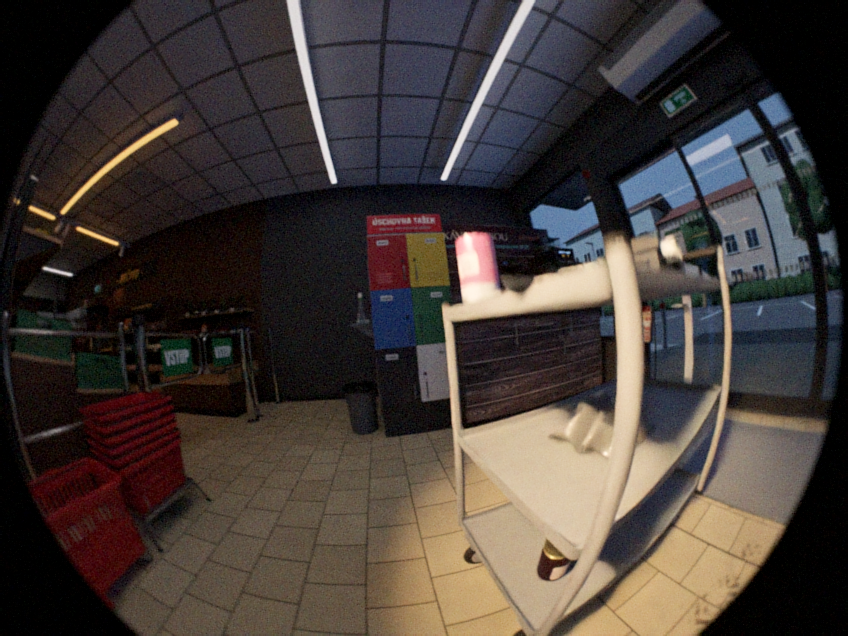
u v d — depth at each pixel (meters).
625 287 0.143
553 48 0.910
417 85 1.508
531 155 2.547
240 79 0.960
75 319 1.692
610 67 0.759
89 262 1.922
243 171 2.177
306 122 1.749
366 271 3.096
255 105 1.310
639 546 0.232
